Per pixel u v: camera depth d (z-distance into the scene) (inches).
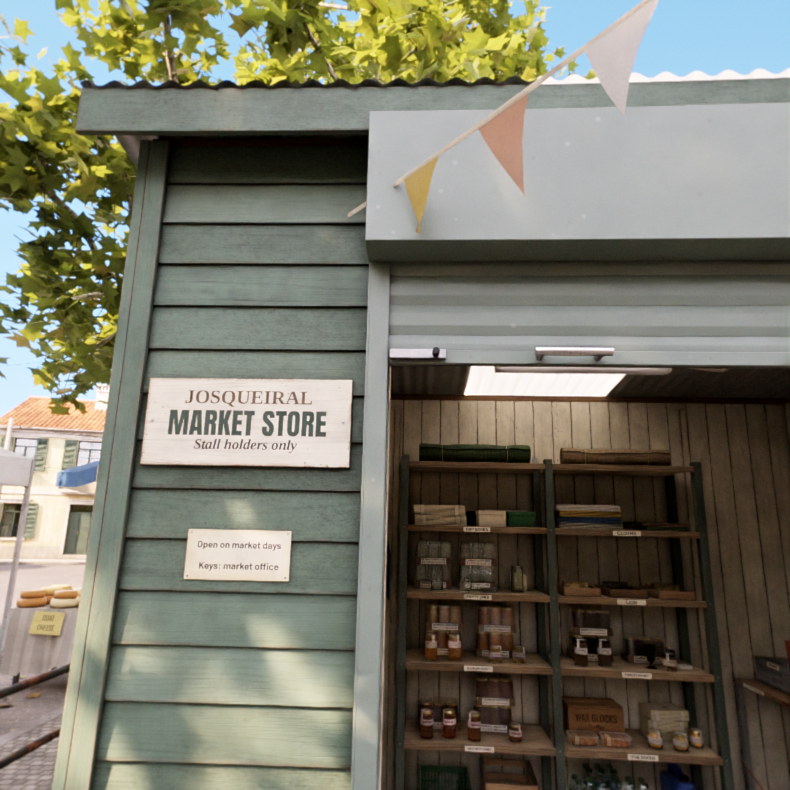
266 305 63.78
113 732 55.27
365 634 52.73
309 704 54.86
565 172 56.83
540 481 147.87
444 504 147.68
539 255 58.55
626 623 139.78
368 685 51.80
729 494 145.19
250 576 57.47
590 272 59.93
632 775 132.96
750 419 148.95
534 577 142.93
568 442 149.70
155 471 60.43
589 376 141.05
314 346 62.51
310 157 67.81
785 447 147.07
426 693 138.38
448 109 61.28
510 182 56.87
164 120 62.51
